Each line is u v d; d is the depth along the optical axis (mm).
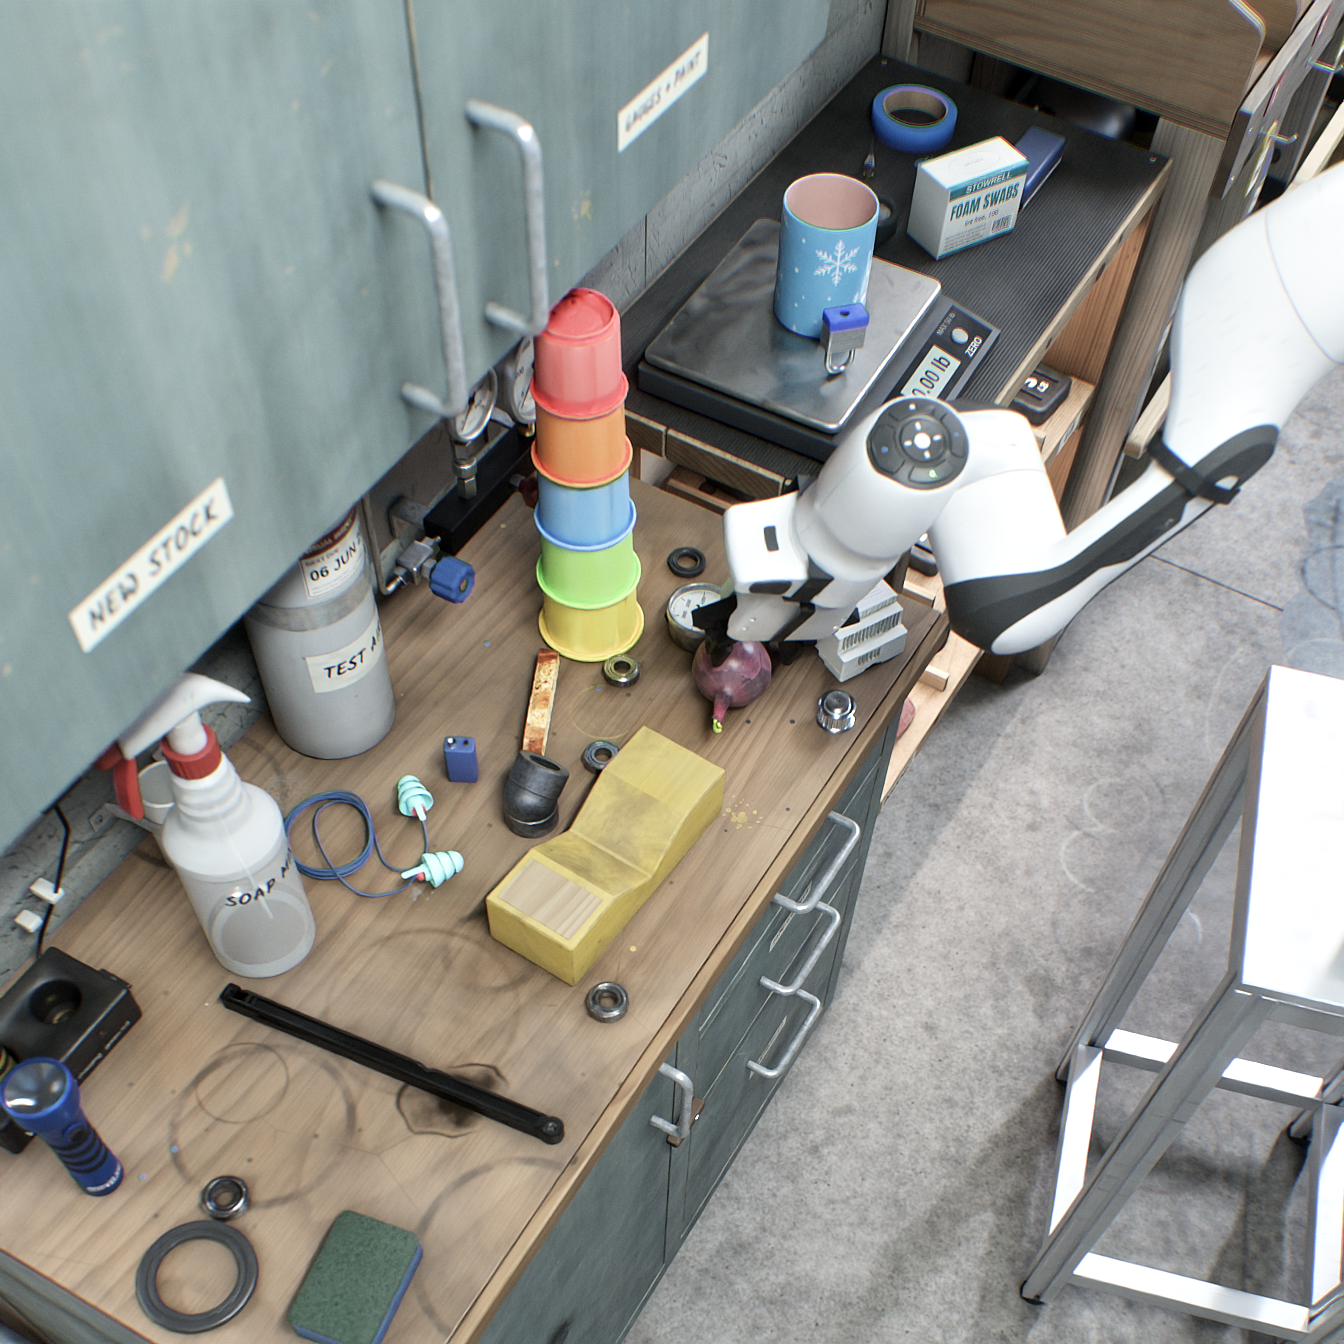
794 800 1405
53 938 1289
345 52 698
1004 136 1884
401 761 1402
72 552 691
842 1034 2314
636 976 1302
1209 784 1696
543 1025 1274
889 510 1058
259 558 816
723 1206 2164
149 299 662
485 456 1443
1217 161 1882
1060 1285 2034
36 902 1257
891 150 1856
